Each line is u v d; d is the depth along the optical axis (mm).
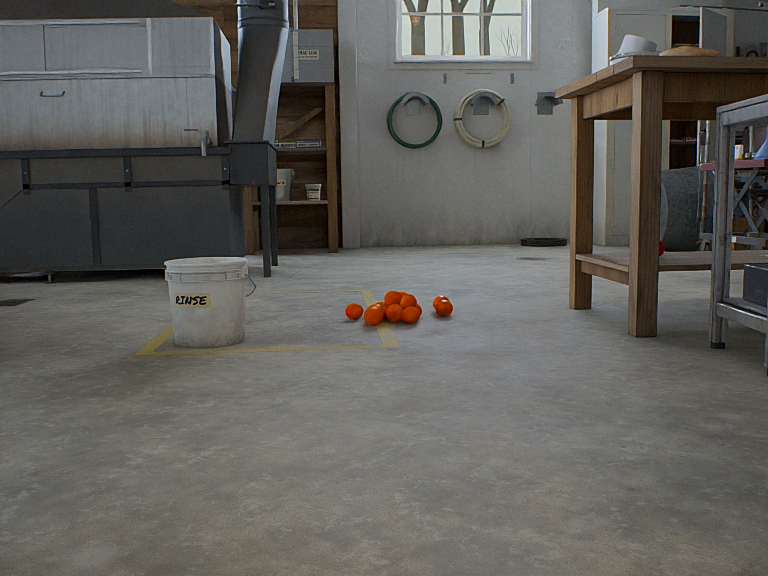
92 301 3376
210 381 1868
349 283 3901
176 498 1139
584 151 2829
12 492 1165
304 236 6557
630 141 6185
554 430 1438
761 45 6620
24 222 4084
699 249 4791
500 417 1529
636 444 1347
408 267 4700
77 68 4019
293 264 5042
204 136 3988
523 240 6420
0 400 1711
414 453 1325
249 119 4171
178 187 4131
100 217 4115
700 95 2275
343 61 6272
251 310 3030
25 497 1145
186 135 4117
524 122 6591
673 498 1105
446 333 2461
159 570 916
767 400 1606
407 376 1888
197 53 4062
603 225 6295
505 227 6696
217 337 2295
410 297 2686
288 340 2386
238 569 917
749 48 6649
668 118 2864
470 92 6425
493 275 4165
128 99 4067
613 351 2137
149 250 4161
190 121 4110
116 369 2014
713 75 2270
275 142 6120
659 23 6080
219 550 968
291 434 1442
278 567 921
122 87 4056
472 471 1233
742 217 5306
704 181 4734
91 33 4002
